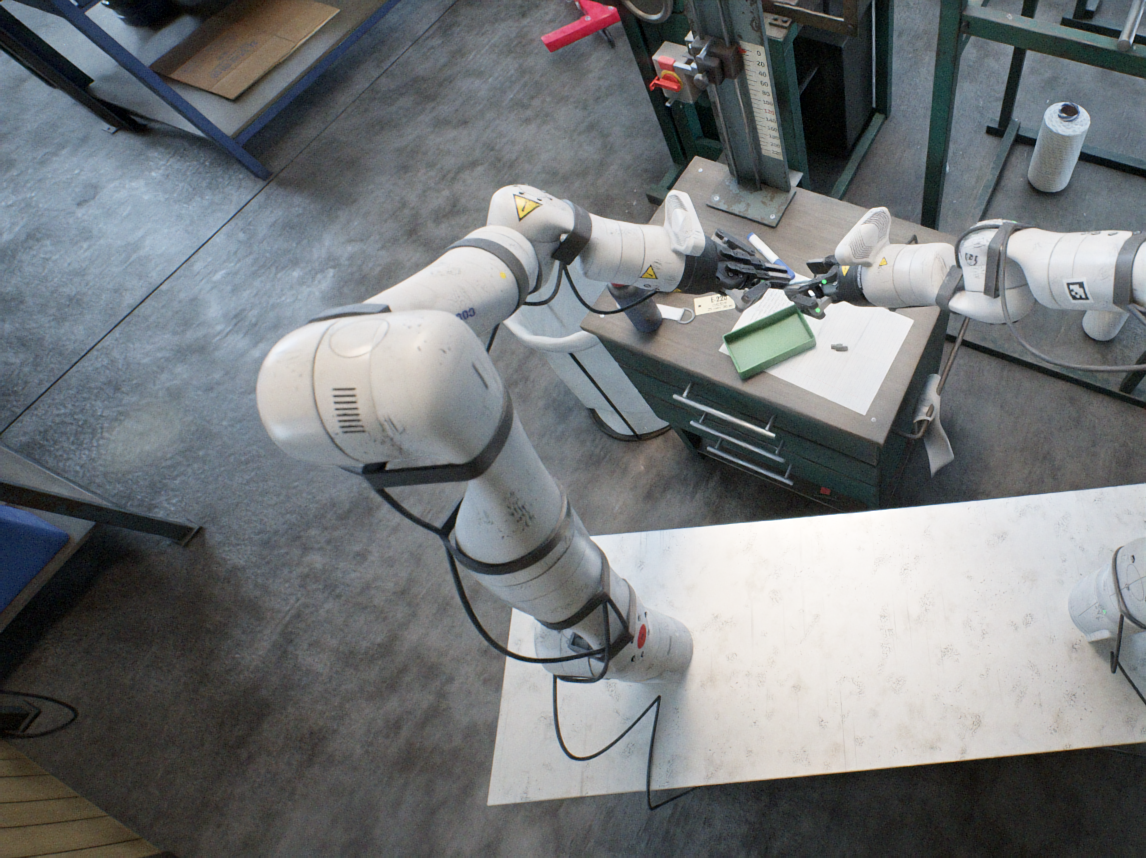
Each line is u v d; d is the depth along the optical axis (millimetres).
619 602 669
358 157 2579
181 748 1682
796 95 1712
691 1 1019
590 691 964
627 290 1102
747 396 1229
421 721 1687
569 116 2635
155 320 2269
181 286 2330
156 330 2251
